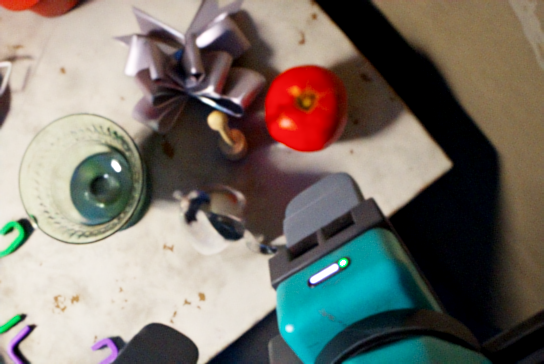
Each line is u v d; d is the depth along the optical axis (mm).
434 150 527
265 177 556
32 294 608
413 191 535
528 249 664
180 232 576
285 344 311
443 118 619
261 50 543
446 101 578
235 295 574
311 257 282
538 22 348
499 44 411
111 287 593
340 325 259
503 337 254
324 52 534
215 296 577
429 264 1251
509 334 253
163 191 574
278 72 543
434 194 863
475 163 629
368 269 251
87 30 569
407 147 531
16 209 601
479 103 514
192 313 582
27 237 602
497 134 526
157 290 586
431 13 468
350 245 268
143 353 394
